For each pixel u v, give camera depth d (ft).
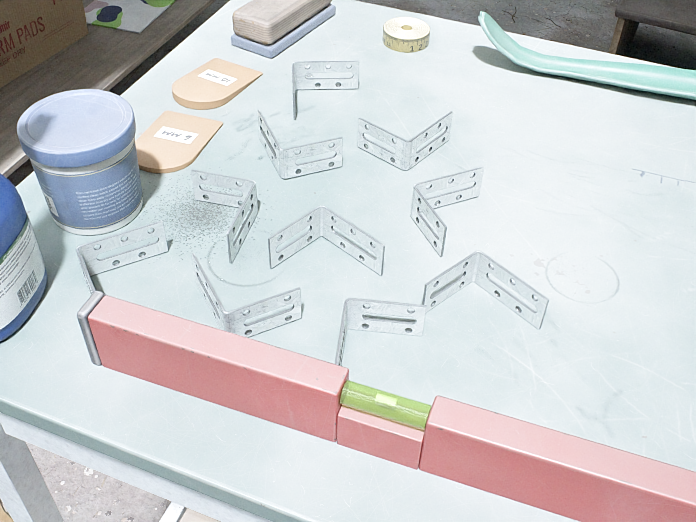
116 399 1.628
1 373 1.667
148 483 1.941
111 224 1.978
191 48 2.686
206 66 2.576
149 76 2.548
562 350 1.756
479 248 1.992
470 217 2.079
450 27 2.845
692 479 1.340
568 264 1.958
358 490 1.492
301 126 2.363
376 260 1.886
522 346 1.761
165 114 2.377
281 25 2.623
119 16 6.570
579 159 2.280
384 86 2.539
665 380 1.701
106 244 1.843
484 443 1.391
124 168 1.909
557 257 1.976
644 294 1.889
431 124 2.389
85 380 1.661
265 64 2.620
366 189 2.152
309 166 2.171
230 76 2.532
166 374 1.611
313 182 2.168
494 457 1.408
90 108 1.917
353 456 1.545
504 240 2.017
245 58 2.646
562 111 2.462
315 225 1.960
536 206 2.119
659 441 1.588
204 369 1.548
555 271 1.939
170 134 2.294
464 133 2.359
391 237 2.013
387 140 2.189
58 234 1.989
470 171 2.056
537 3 8.582
